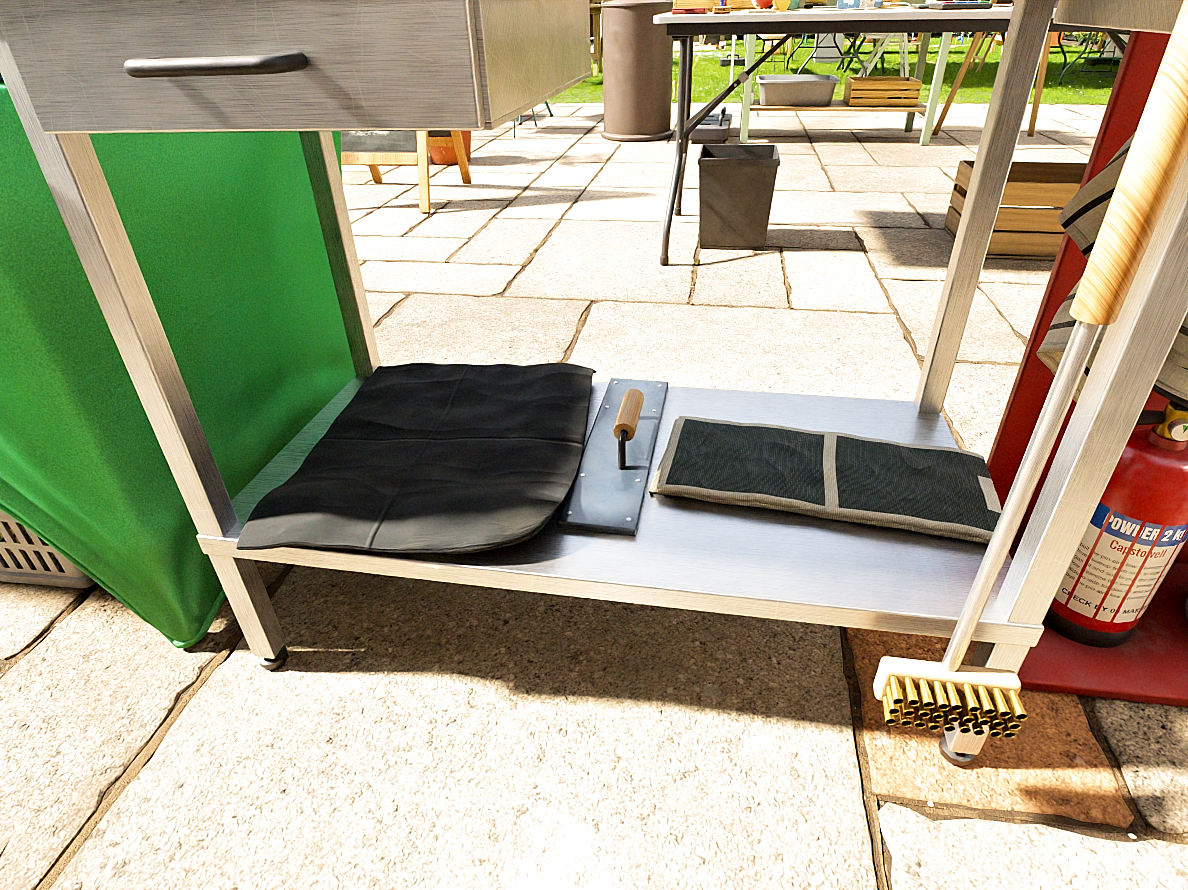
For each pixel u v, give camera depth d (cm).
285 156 107.5
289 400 116.6
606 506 84.6
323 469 91.7
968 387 160.7
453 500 82.2
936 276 223.3
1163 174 40.0
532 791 81.2
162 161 83.1
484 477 88.8
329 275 125.8
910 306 202.7
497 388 109.7
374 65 49.1
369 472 90.3
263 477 93.5
